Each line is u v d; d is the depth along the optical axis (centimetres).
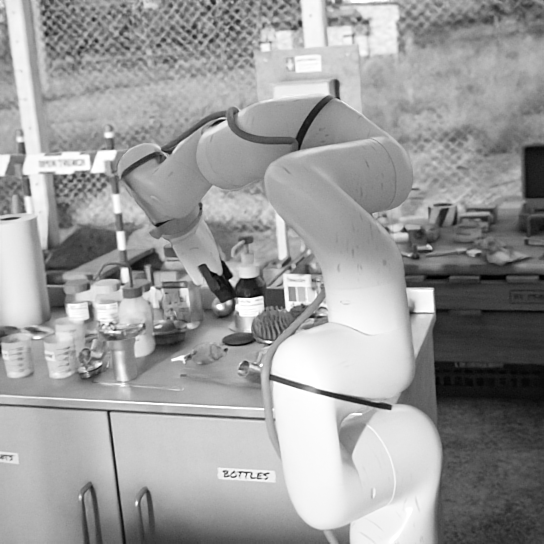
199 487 148.0
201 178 126.2
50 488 157.1
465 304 299.0
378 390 90.7
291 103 104.9
